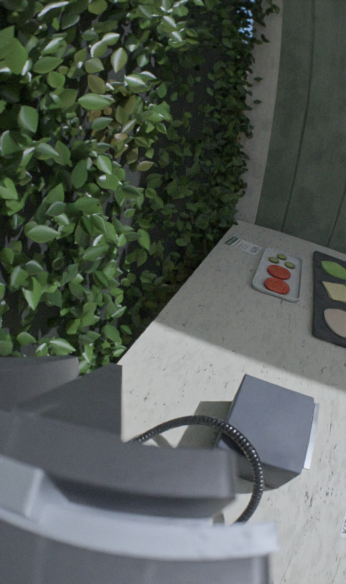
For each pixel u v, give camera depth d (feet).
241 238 2.926
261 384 1.098
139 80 0.831
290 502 0.838
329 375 1.427
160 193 1.832
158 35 1.003
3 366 0.209
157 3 0.715
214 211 2.763
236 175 3.011
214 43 1.644
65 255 1.187
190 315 1.821
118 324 1.903
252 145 2.844
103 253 1.368
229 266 2.393
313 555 0.603
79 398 0.170
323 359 1.535
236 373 1.443
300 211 3.054
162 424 1.040
